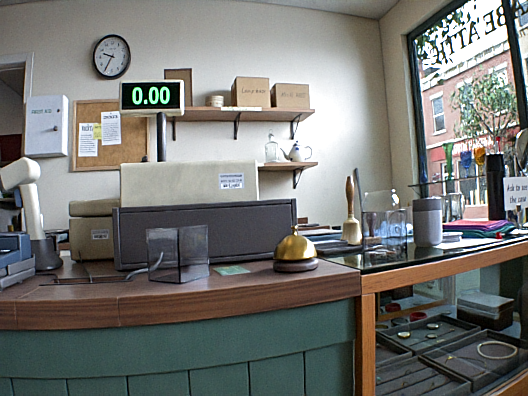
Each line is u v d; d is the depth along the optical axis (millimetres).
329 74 2891
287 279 521
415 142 2749
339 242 850
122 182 700
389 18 2897
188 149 2545
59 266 720
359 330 550
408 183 2786
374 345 547
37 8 2261
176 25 2558
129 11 2462
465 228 816
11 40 2198
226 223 716
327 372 551
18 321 404
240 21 2699
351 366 564
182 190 734
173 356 477
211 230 707
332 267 594
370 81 3003
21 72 3602
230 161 768
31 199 701
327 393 550
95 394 452
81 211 826
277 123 2743
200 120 2565
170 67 2534
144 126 2449
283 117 2641
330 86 2888
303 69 2827
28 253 577
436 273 589
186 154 2540
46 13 2281
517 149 873
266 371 524
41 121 2141
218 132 2612
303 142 2795
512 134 1365
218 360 495
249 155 2669
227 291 487
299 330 531
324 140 2847
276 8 2790
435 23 2442
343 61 2936
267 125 2719
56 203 2267
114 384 461
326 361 552
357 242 884
